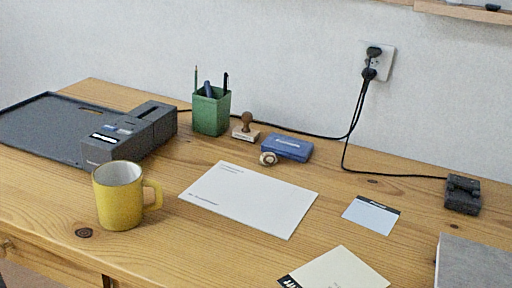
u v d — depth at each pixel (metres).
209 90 1.054
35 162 0.891
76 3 1.245
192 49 1.161
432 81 0.957
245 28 1.075
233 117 1.151
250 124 1.123
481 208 0.875
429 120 0.997
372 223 0.803
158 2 1.139
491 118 0.943
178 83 1.228
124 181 0.767
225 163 0.941
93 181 0.692
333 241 0.752
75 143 0.947
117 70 1.294
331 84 1.051
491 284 0.642
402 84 0.985
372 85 1.013
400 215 0.833
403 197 0.887
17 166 0.874
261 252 0.714
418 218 0.829
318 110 1.095
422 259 0.731
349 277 0.679
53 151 0.911
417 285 0.678
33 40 1.375
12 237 0.792
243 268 0.680
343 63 1.017
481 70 0.909
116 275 0.670
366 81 0.978
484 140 0.969
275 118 1.154
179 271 0.664
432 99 0.974
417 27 0.921
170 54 1.195
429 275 0.699
